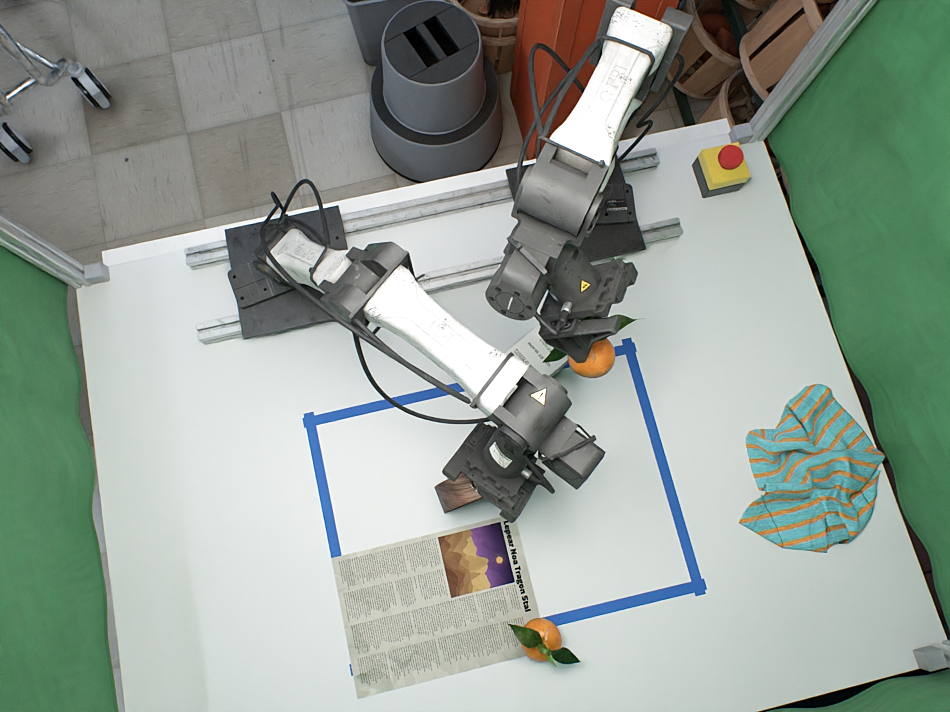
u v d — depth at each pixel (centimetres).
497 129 207.2
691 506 108.4
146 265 116.7
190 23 225.4
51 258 104.2
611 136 67.2
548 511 108.1
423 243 118.0
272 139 216.2
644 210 119.7
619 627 104.3
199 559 106.1
